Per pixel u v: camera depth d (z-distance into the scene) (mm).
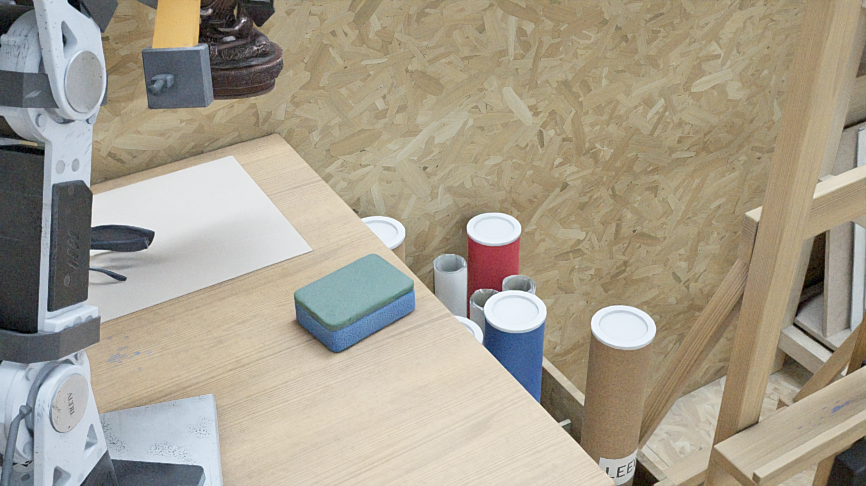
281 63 871
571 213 1540
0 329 596
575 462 746
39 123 552
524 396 805
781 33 1588
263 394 812
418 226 1383
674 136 1577
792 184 984
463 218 1421
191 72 676
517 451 756
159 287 931
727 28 1514
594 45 1386
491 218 1390
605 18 1371
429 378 824
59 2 540
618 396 1175
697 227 1735
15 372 577
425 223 1387
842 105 1696
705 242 1771
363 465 747
